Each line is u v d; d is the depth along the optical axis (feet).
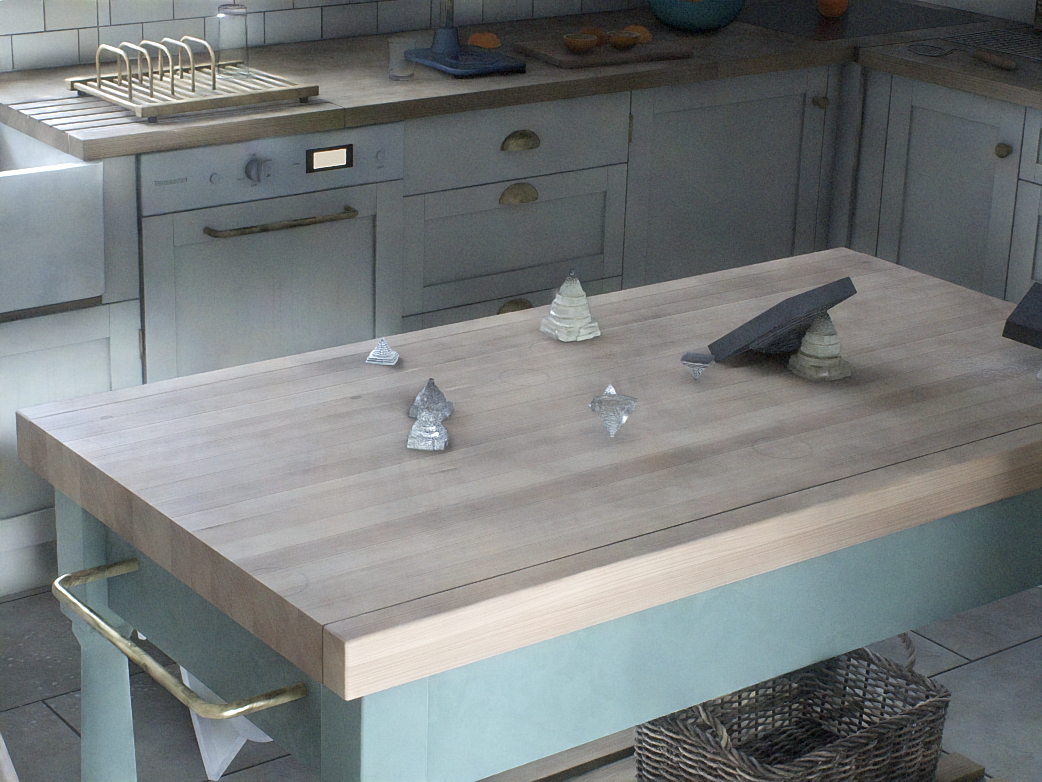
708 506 7.842
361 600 7.010
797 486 8.049
